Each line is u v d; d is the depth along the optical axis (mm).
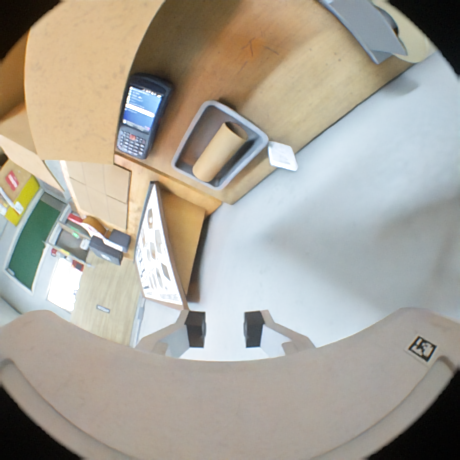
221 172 297
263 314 77
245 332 75
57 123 75
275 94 162
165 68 137
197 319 74
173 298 344
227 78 152
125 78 74
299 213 196
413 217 66
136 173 375
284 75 135
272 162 199
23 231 1394
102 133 115
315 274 142
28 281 1209
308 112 172
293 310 144
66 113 73
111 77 68
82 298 1458
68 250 1984
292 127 200
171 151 268
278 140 225
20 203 1257
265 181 302
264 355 140
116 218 596
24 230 1418
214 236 413
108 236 728
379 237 94
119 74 69
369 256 98
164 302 442
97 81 64
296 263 170
